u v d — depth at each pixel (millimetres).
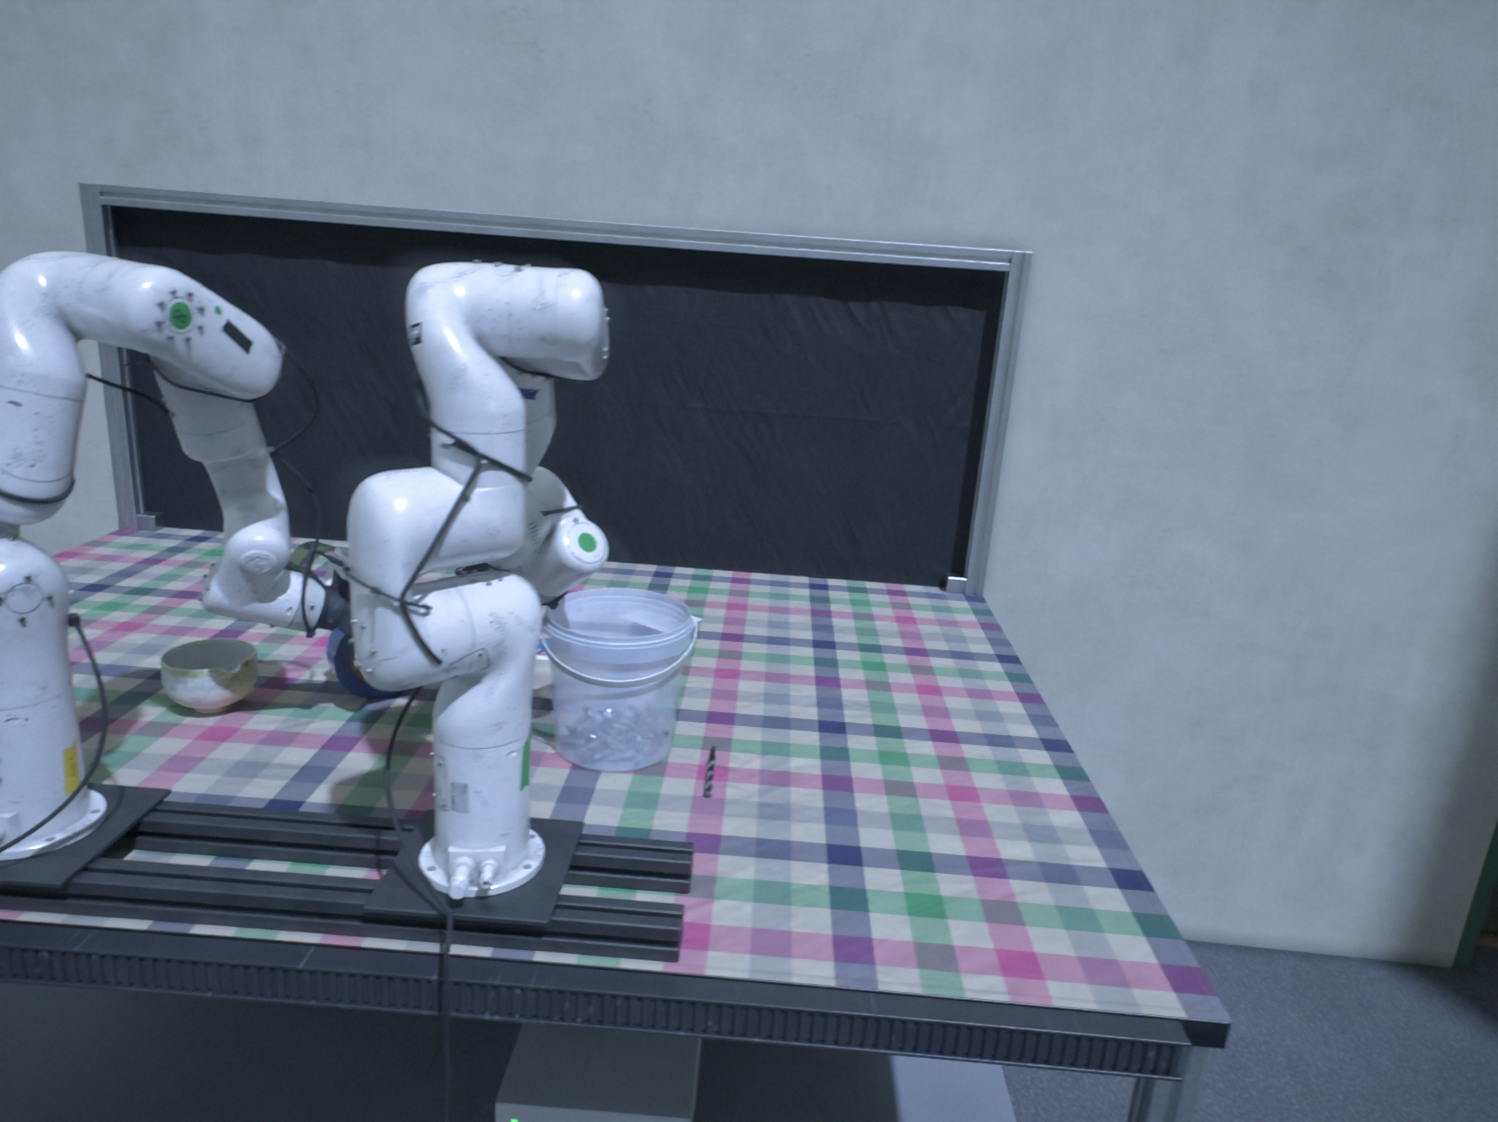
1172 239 2016
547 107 2017
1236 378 2083
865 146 2002
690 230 1985
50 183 2119
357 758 1326
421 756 1342
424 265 2067
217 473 1263
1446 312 2024
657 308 2072
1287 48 1911
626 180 2047
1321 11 1891
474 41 1992
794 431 2130
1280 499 2147
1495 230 1978
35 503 953
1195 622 2234
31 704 986
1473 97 1916
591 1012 955
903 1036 952
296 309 2104
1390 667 2236
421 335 874
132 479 2181
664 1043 1518
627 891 1091
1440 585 2178
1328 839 2361
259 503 1272
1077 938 1067
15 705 977
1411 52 1901
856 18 1939
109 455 2278
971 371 2085
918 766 1410
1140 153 1976
